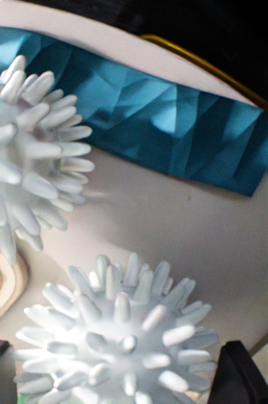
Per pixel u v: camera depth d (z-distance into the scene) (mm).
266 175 91
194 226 115
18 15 120
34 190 86
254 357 105
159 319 78
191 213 114
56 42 115
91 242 141
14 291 159
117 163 124
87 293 98
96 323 90
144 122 112
